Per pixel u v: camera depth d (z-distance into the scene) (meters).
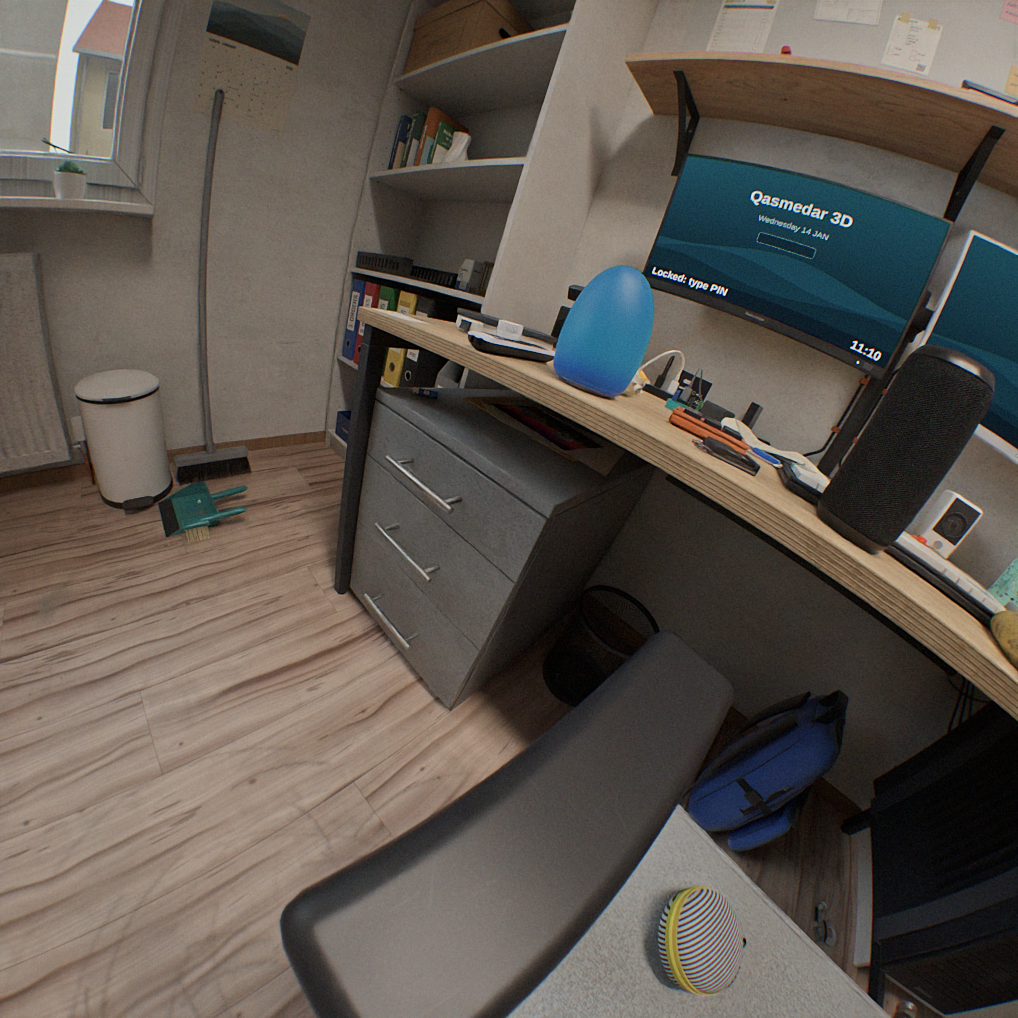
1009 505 0.357
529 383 0.378
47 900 0.223
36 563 0.658
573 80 0.572
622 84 0.648
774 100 0.426
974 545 0.417
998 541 0.378
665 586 0.971
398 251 1.322
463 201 1.132
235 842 0.419
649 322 0.338
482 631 0.581
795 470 0.334
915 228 0.327
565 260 0.931
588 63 0.558
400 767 0.618
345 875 0.071
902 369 0.191
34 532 0.722
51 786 0.350
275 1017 0.232
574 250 0.930
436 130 0.915
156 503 0.998
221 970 0.260
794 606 0.723
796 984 0.121
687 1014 0.116
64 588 0.647
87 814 0.349
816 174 0.481
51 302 0.669
